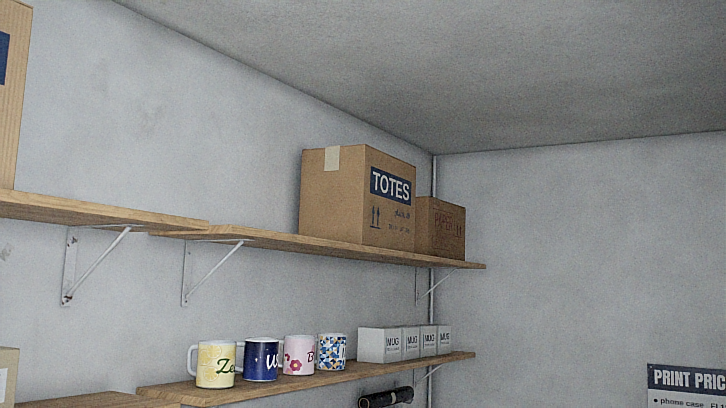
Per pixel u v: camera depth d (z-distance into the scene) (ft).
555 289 7.741
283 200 5.880
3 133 2.943
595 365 7.391
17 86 3.010
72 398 3.878
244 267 5.389
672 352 7.000
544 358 7.700
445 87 5.909
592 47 4.852
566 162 7.877
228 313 5.203
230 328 5.216
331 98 6.372
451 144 8.132
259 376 4.824
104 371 4.186
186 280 4.806
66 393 3.949
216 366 4.425
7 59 2.970
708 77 5.404
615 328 7.333
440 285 8.529
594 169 7.692
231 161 5.302
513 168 8.220
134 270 4.422
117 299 4.294
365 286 7.079
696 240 7.024
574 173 7.809
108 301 4.233
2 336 3.625
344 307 6.696
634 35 4.606
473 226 8.398
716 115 6.480
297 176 6.079
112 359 4.242
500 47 4.916
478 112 6.674
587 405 7.378
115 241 3.778
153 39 4.644
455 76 5.603
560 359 7.602
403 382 7.762
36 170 3.837
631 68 5.259
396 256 6.065
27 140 3.796
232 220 5.286
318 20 4.543
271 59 5.349
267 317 5.621
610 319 7.373
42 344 3.827
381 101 6.412
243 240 4.580
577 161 7.809
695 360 6.876
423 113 6.784
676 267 7.091
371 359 6.444
